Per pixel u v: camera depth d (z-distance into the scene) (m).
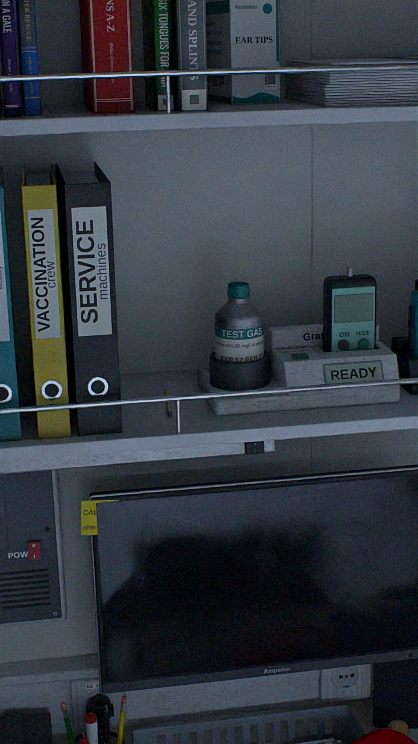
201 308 1.654
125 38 1.300
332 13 1.569
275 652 1.631
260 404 1.469
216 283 1.648
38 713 1.692
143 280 1.628
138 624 1.581
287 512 1.572
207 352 1.674
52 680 1.726
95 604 1.565
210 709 1.787
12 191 1.563
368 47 1.590
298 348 1.542
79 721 1.740
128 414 1.482
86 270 1.350
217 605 1.594
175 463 1.714
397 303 1.703
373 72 1.362
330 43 1.580
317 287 1.675
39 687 1.726
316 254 1.661
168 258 1.626
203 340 1.668
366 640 1.651
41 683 1.725
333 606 1.626
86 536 1.722
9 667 1.741
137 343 1.652
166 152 1.584
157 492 1.534
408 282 1.697
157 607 1.579
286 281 1.665
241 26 1.403
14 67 1.287
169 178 1.594
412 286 1.700
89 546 1.728
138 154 1.578
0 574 1.602
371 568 1.619
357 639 1.648
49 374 1.378
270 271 1.656
